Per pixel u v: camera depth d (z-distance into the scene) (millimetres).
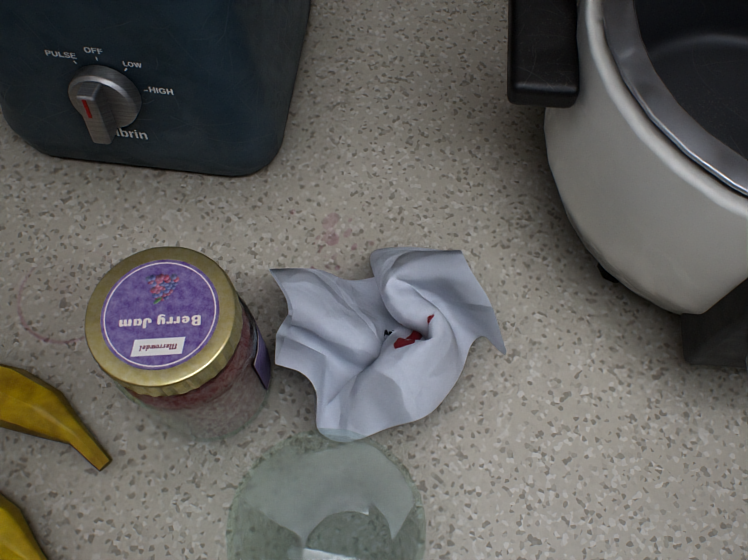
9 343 421
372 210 460
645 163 314
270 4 424
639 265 365
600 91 324
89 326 308
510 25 356
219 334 307
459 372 397
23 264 442
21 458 394
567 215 429
